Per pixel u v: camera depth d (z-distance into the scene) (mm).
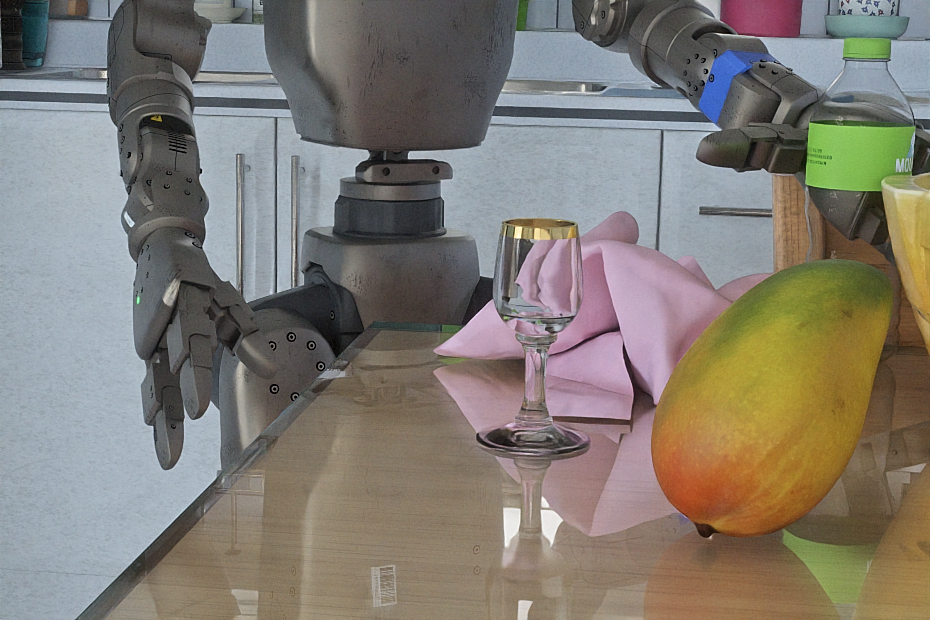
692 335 909
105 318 2152
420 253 1313
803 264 706
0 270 2159
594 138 2029
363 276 1294
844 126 978
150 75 1254
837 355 652
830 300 674
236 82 2132
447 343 988
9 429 2199
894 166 981
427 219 1327
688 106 1995
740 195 2016
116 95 1260
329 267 1308
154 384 1111
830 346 653
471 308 1353
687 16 1186
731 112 1114
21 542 2227
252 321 1272
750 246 2026
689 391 655
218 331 1157
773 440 627
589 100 2009
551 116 2017
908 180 873
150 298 1124
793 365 639
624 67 2449
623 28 1235
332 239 1312
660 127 2004
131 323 2149
